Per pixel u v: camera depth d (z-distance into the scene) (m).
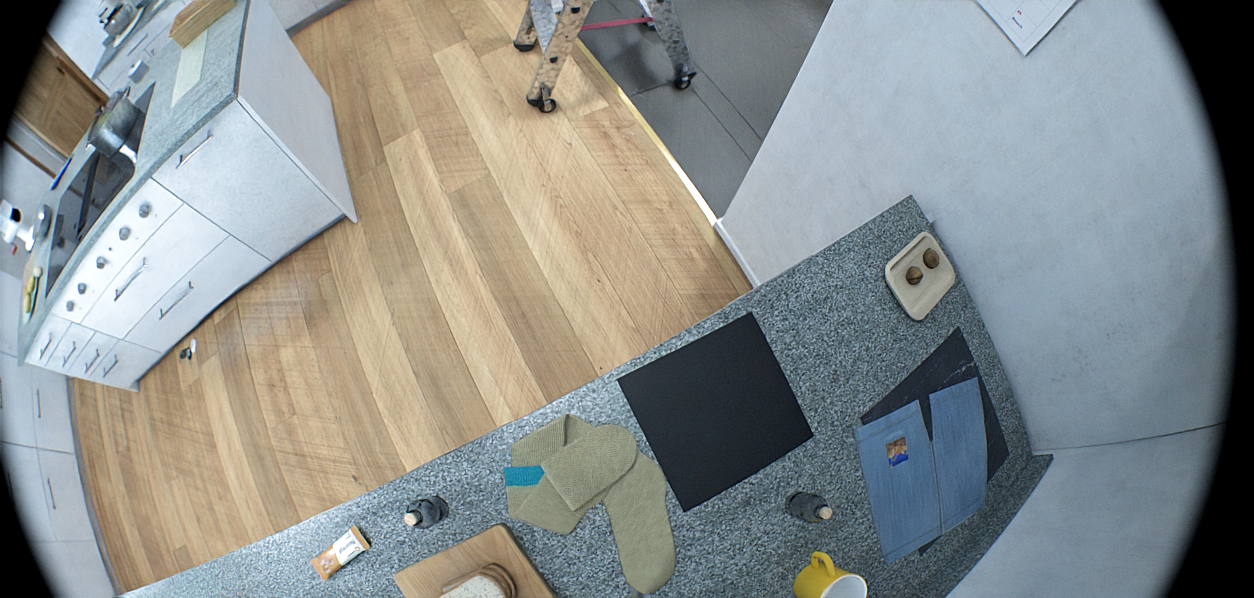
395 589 0.522
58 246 0.653
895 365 0.629
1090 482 0.376
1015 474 0.573
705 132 1.809
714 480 0.580
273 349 1.517
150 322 1.181
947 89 0.535
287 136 1.136
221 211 1.107
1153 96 0.168
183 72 0.825
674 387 0.613
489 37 1.956
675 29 1.541
